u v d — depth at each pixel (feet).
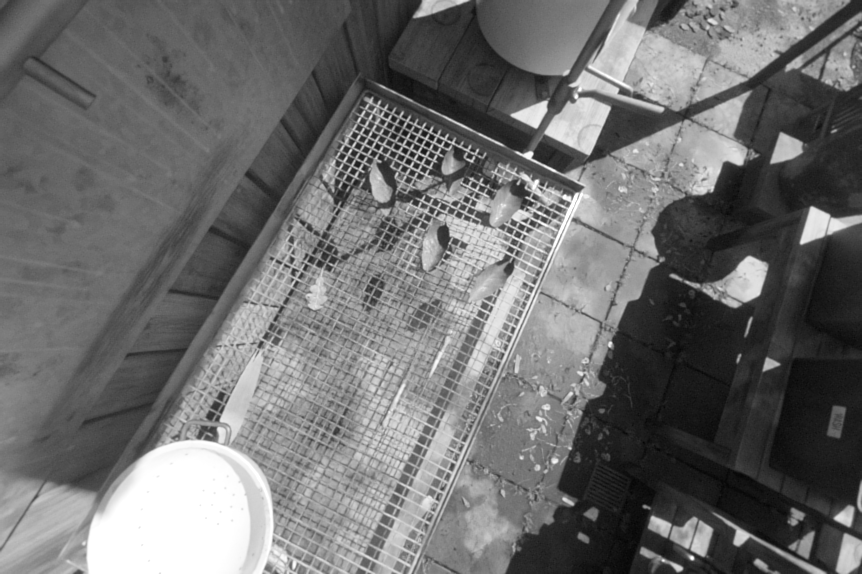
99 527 1.388
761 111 5.624
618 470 4.531
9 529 1.385
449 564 4.227
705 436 4.673
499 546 4.294
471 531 4.305
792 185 4.546
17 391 1.161
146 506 1.552
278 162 1.960
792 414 3.274
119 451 1.835
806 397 3.219
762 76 5.426
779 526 4.531
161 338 1.735
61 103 0.918
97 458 1.704
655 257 5.067
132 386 1.702
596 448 4.560
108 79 0.992
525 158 2.083
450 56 2.435
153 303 1.543
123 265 1.314
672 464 4.581
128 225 1.258
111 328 1.396
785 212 4.691
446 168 2.069
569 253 4.999
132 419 1.813
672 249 5.092
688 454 4.619
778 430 3.334
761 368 3.480
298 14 1.553
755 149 5.467
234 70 1.374
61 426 1.389
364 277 2.541
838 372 3.054
